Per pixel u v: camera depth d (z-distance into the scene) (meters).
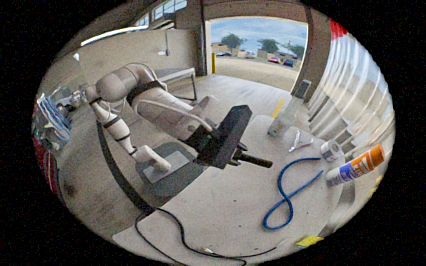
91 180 0.610
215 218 0.160
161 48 1.900
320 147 0.303
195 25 1.799
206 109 0.134
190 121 0.119
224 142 0.122
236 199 0.203
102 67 1.123
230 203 0.195
